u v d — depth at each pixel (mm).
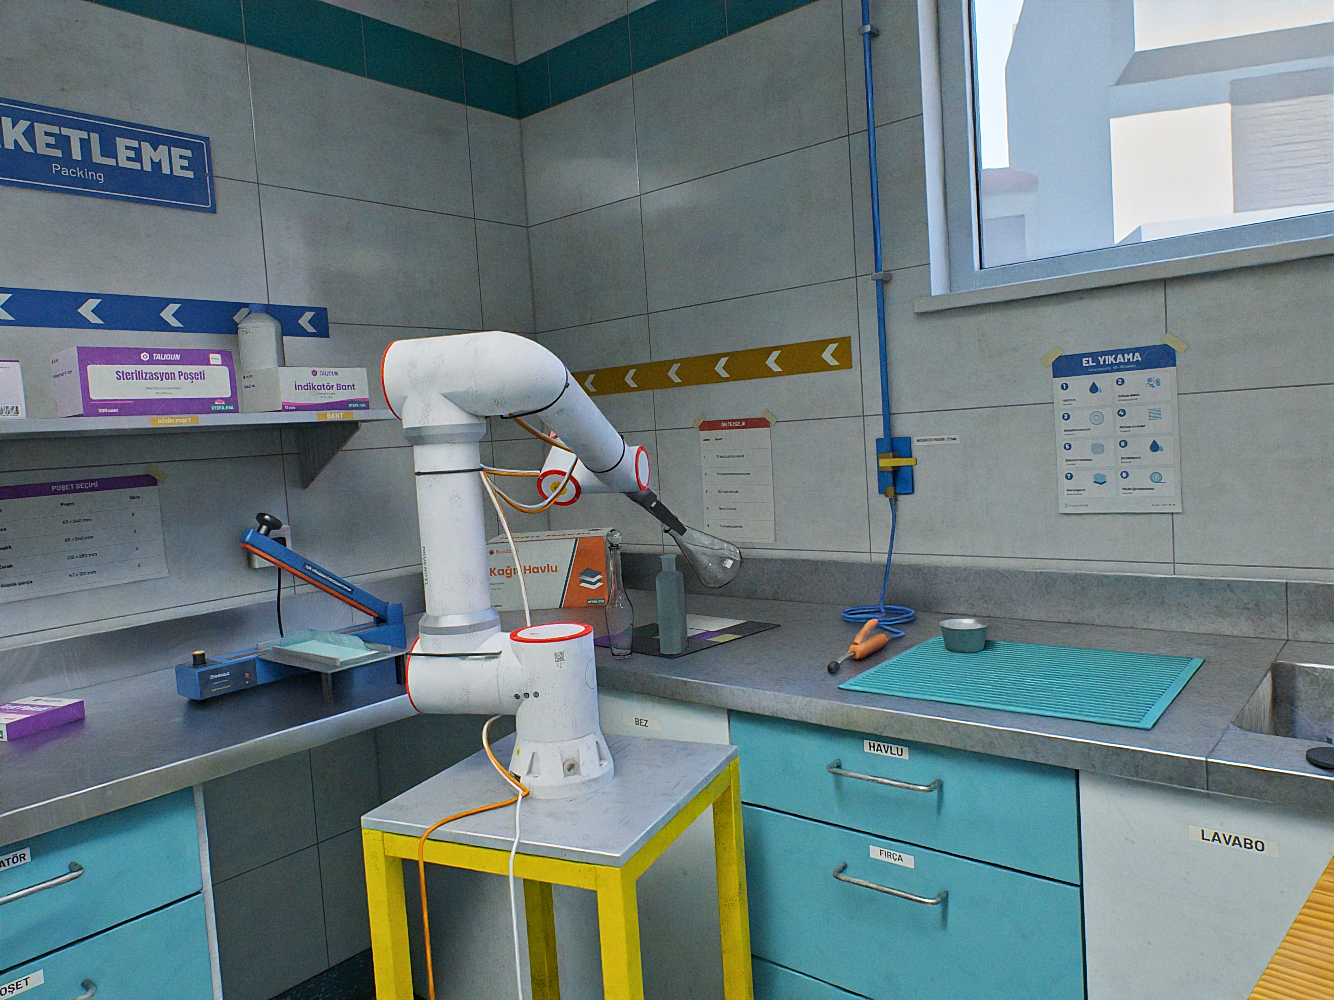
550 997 1581
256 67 2086
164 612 1927
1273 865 1064
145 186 1904
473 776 1370
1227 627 1624
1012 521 1864
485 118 2573
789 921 1510
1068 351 1767
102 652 1826
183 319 1960
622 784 1300
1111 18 1788
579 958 1848
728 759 1392
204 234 1996
